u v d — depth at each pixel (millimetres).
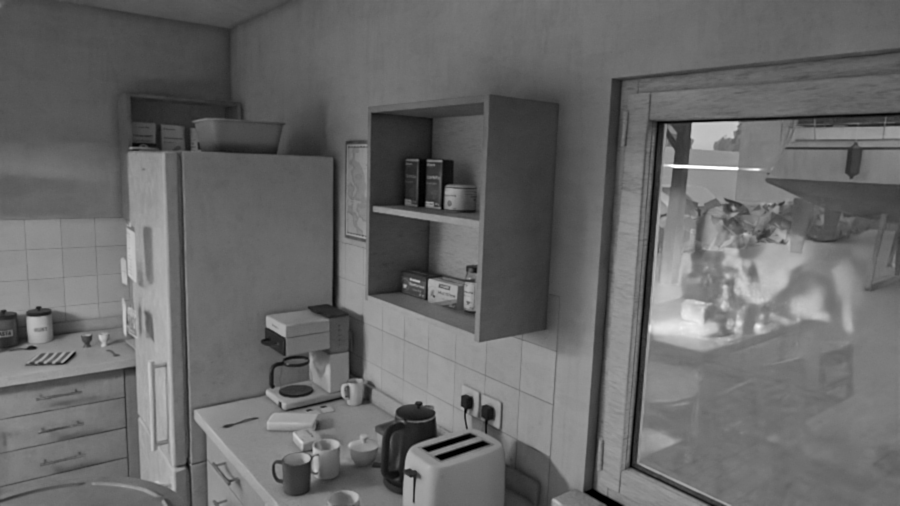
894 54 1045
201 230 2236
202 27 3384
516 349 1774
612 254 1533
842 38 1074
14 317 2918
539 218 1602
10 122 2917
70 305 3170
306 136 2778
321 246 2540
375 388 2412
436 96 2002
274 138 2504
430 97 2028
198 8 3019
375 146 1891
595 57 1494
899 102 1025
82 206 3146
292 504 1687
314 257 2527
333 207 2614
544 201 1605
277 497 1719
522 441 1777
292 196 2433
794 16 1133
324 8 2570
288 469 1717
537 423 1725
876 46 1035
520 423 1779
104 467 2837
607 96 1473
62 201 3089
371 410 2348
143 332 2545
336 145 2560
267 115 3118
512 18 1708
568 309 1611
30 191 3002
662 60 1352
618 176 1505
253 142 2466
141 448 2731
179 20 3301
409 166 1923
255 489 1815
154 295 2346
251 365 2422
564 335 1628
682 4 1307
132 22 3173
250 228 2347
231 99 3519
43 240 3060
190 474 2339
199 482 2356
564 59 1571
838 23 1077
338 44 2494
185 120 3385
